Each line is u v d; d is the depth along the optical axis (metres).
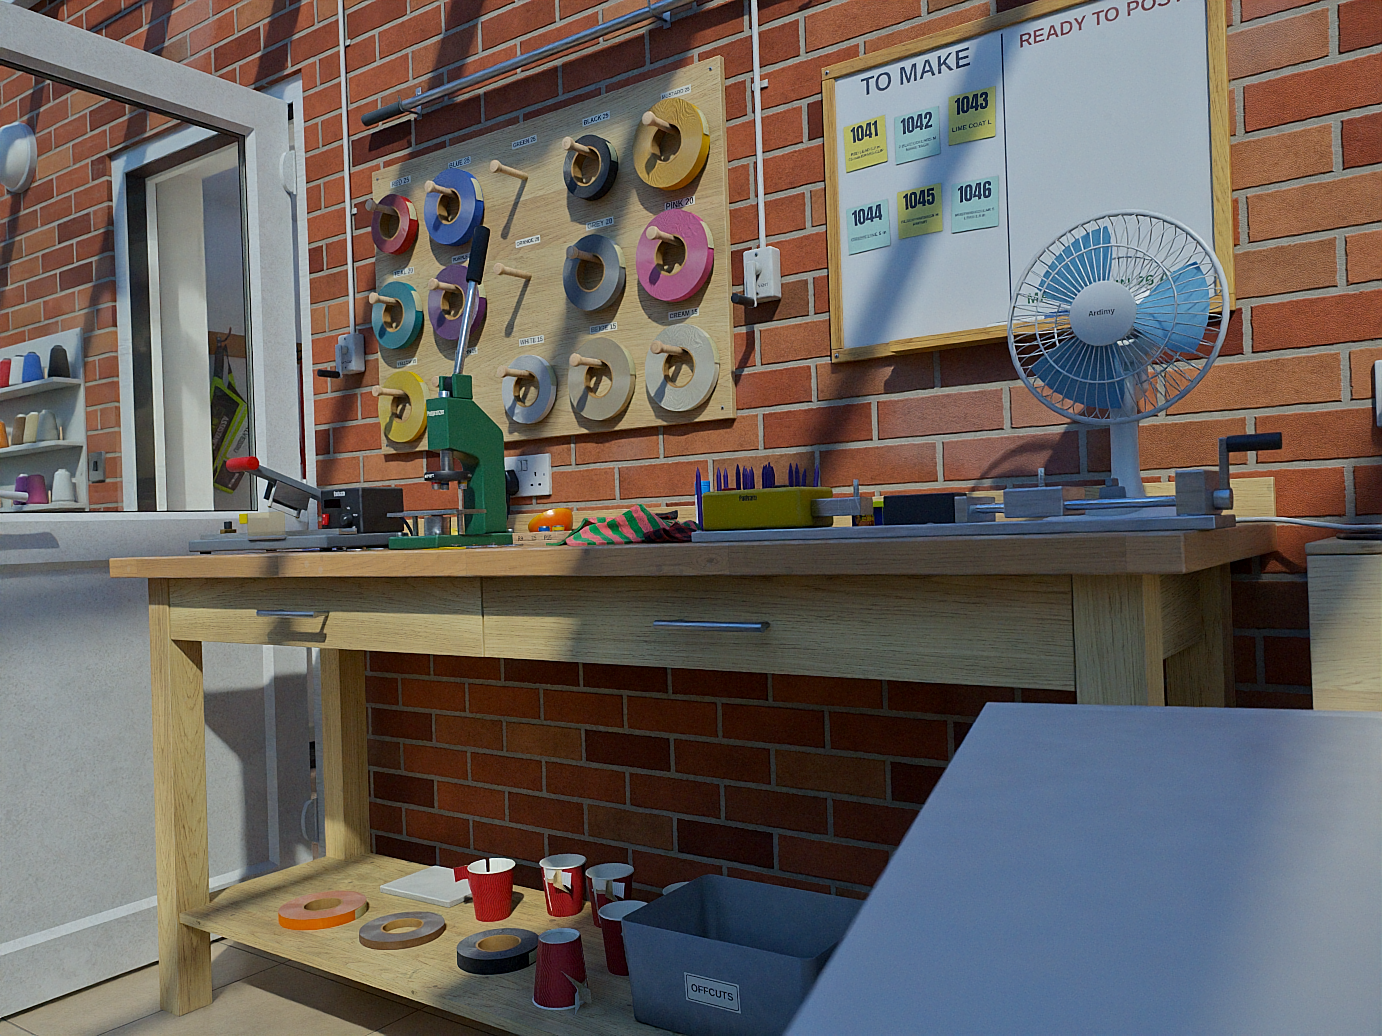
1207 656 1.420
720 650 1.396
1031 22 1.657
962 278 1.725
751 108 1.959
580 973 1.679
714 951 1.513
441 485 1.852
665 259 2.056
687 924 1.745
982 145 1.704
